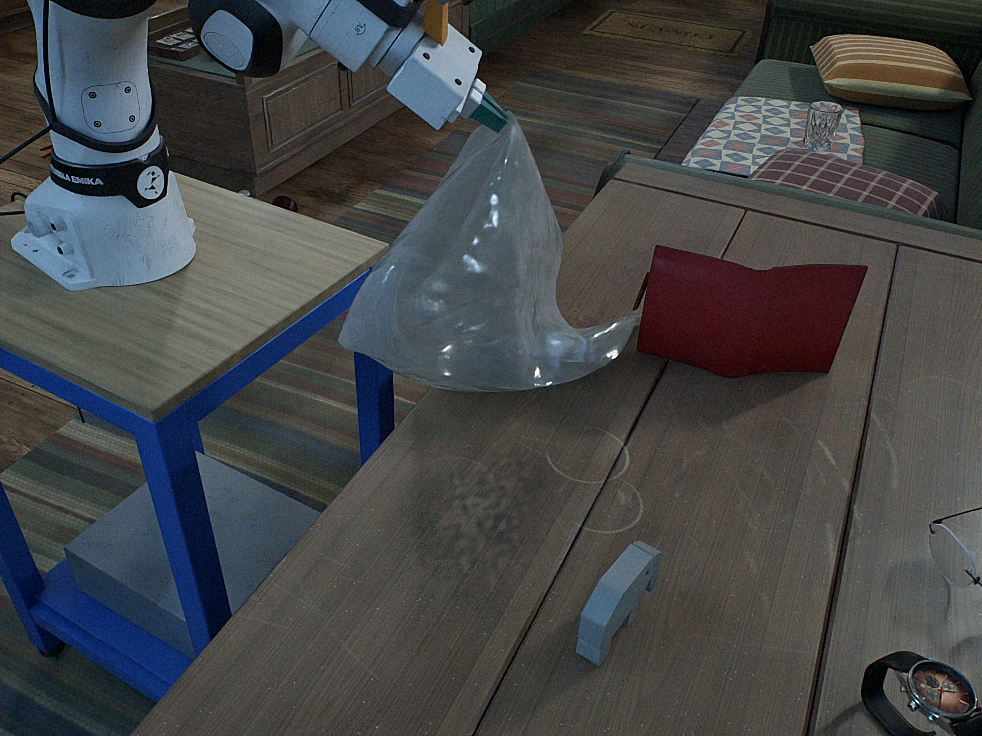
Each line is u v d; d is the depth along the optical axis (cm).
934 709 50.7
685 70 398.6
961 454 78.2
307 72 279.0
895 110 236.4
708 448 77.7
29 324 91.4
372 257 105.8
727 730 55.9
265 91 262.7
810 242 109.6
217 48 73.2
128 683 127.8
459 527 69.0
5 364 92.5
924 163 209.5
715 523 70.4
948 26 250.9
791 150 180.1
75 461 179.7
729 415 81.5
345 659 59.0
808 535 69.7
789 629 62.4
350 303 105.3
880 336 93.6
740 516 71.1
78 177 91.3
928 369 88.5
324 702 56.4
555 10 469.2
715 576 66.0
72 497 171.6
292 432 189.4
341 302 103.4
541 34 435.4
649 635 61.5
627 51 418.3
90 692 138.2
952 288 101.7
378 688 57.4
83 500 171.1
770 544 68.8
